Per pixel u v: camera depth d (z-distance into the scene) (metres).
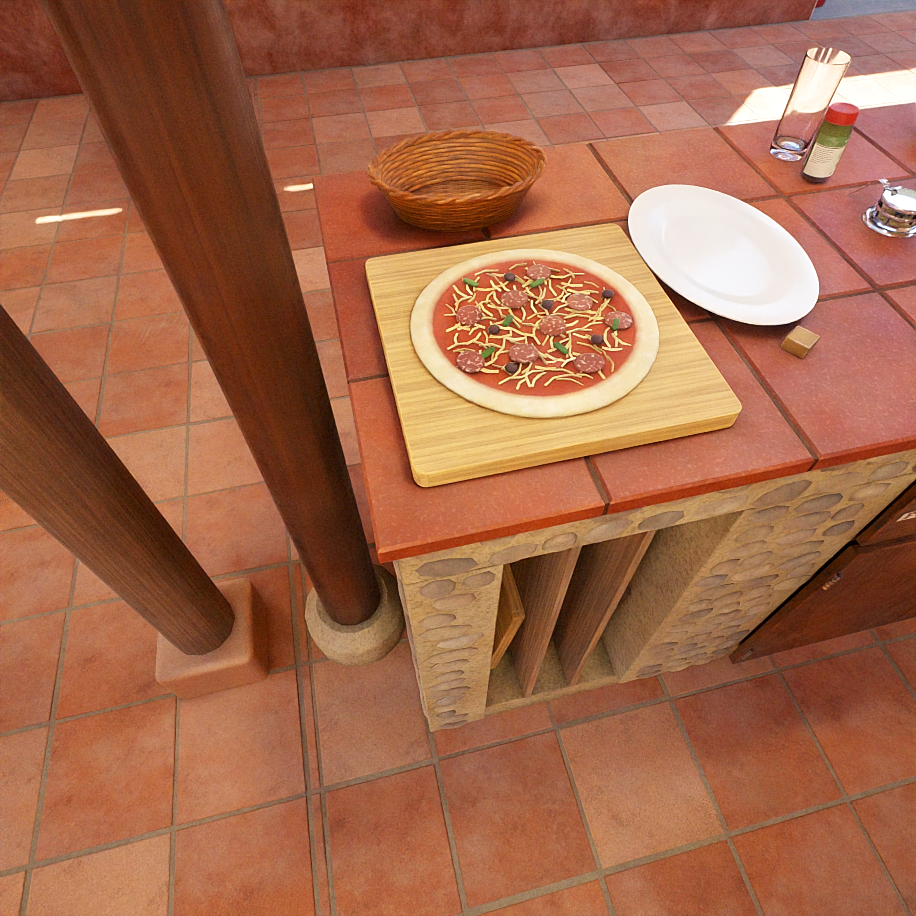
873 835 1.250
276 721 1.384
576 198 0.931
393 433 0.658
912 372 0.710
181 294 0.643
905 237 0.866
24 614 1.538
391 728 1.375
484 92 3.283
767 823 1.266
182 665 1.302
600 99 3.232
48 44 3.091
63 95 3.281
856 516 0.859
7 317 0.692
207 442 1.865
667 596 1.016
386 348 0.700
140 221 2.570
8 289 2.305
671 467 0.630
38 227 2.544
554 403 0.637
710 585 0.927
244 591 1.404
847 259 0.843
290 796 1.297
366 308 0.780
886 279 0.812
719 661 1.463
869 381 0.702
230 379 0.735
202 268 0.599
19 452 0.738
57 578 1.596
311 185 2.734
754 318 0.737
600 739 1.361
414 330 0.706
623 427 0.630
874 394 0.690
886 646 1.484
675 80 3.367
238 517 1.706
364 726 1.378
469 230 0.881
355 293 0.798
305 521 1.002
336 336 2.145
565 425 0.632
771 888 1.198
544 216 0.902
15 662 1.466
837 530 0.870
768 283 0.794
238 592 1.401
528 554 0.691
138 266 2.387
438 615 0.783
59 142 2.971
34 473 0.770
